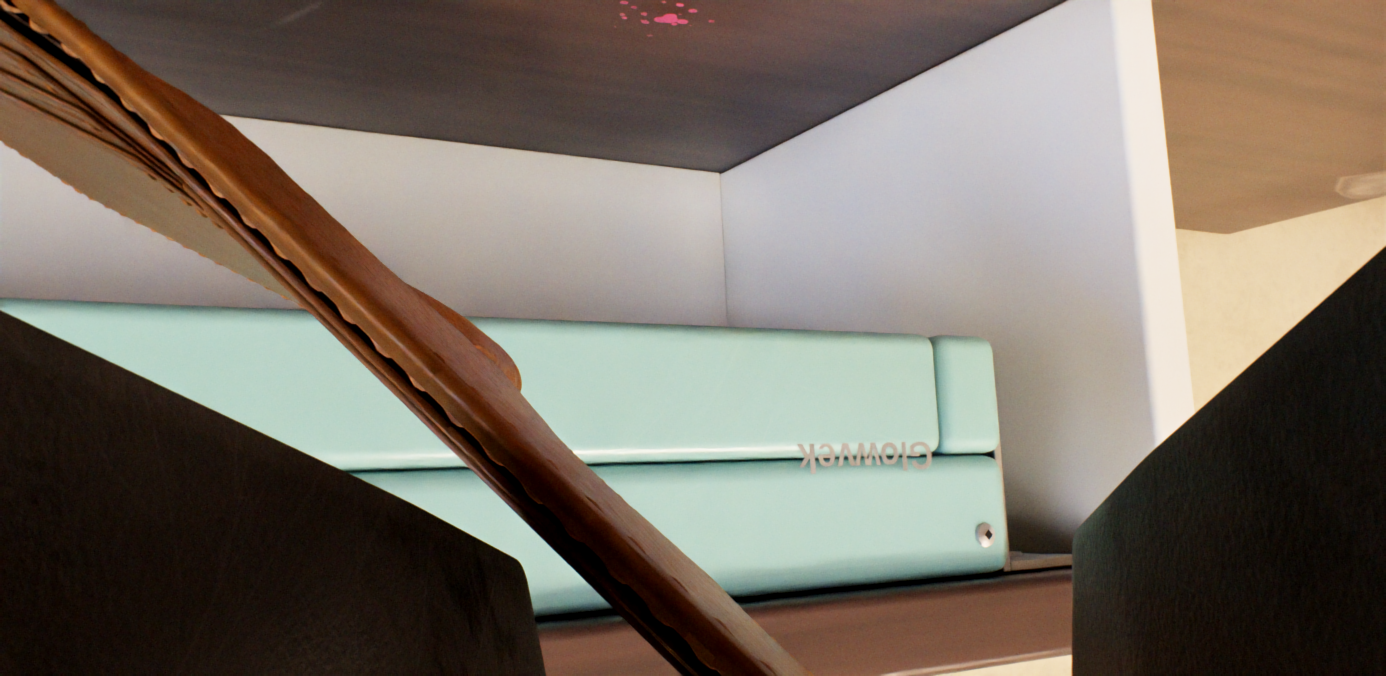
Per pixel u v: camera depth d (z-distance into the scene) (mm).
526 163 491
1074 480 356
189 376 204
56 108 89
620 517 61
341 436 215
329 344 217
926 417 286
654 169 522
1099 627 59
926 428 286
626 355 247
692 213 529
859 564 270
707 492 252
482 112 443
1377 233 827
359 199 453
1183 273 714
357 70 396
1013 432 378
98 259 404
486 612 61
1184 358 341
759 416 262
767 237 504
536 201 491
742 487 257
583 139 482
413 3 346
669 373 252
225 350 207
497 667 62
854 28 380
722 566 251
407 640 51
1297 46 415
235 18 350
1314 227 790
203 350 205
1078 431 355
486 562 62
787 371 267
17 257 392
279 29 360
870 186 445
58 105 86
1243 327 735
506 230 482
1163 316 339
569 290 492
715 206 535
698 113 456
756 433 261
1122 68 346
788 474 264
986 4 366
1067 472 358
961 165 402
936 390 292
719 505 253
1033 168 374
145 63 381
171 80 397
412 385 60
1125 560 53
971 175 398
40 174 399
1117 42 348
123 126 86
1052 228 366
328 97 420
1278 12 384
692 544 248
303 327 215
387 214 458
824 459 273
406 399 66
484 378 95
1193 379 704
